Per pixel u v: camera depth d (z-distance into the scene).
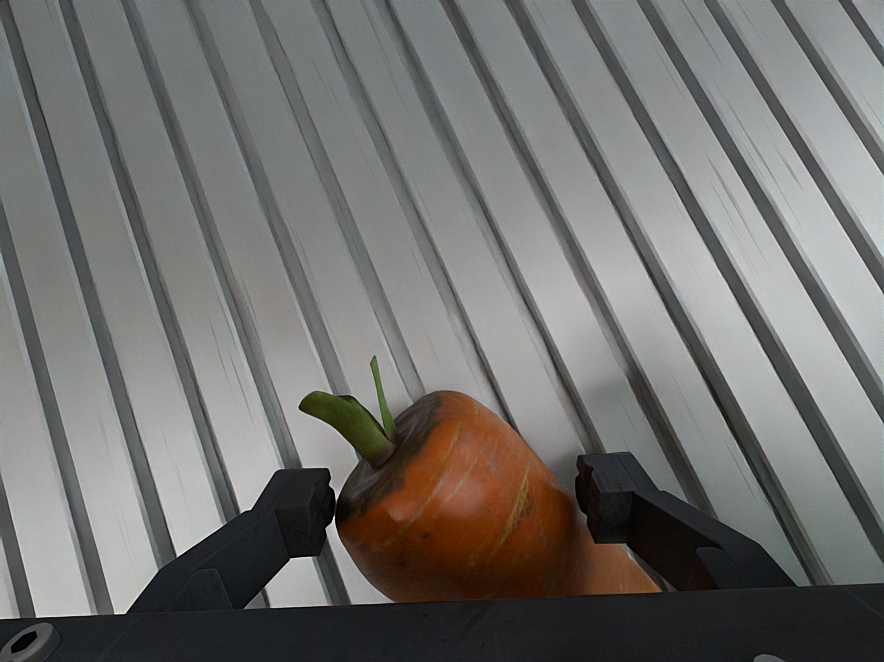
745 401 0.192
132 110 0.220
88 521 0.197
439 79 0.220
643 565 0.193
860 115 0.214
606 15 0.224
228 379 0.198
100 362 0.201
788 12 0.226
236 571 0.087
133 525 0.188
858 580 0.179
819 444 0.197
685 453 0.189
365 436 0.104
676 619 0.056
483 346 0.198
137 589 0.184
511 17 0.225
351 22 0.226
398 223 0.208
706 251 0.203
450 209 0.209
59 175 0.226
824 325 0.196
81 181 0.215
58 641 0.059
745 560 0.072
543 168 0.211
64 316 0.204
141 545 0.187
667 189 0.208
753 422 0.190
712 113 0.219
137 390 0.198
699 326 0.197
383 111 0.218
